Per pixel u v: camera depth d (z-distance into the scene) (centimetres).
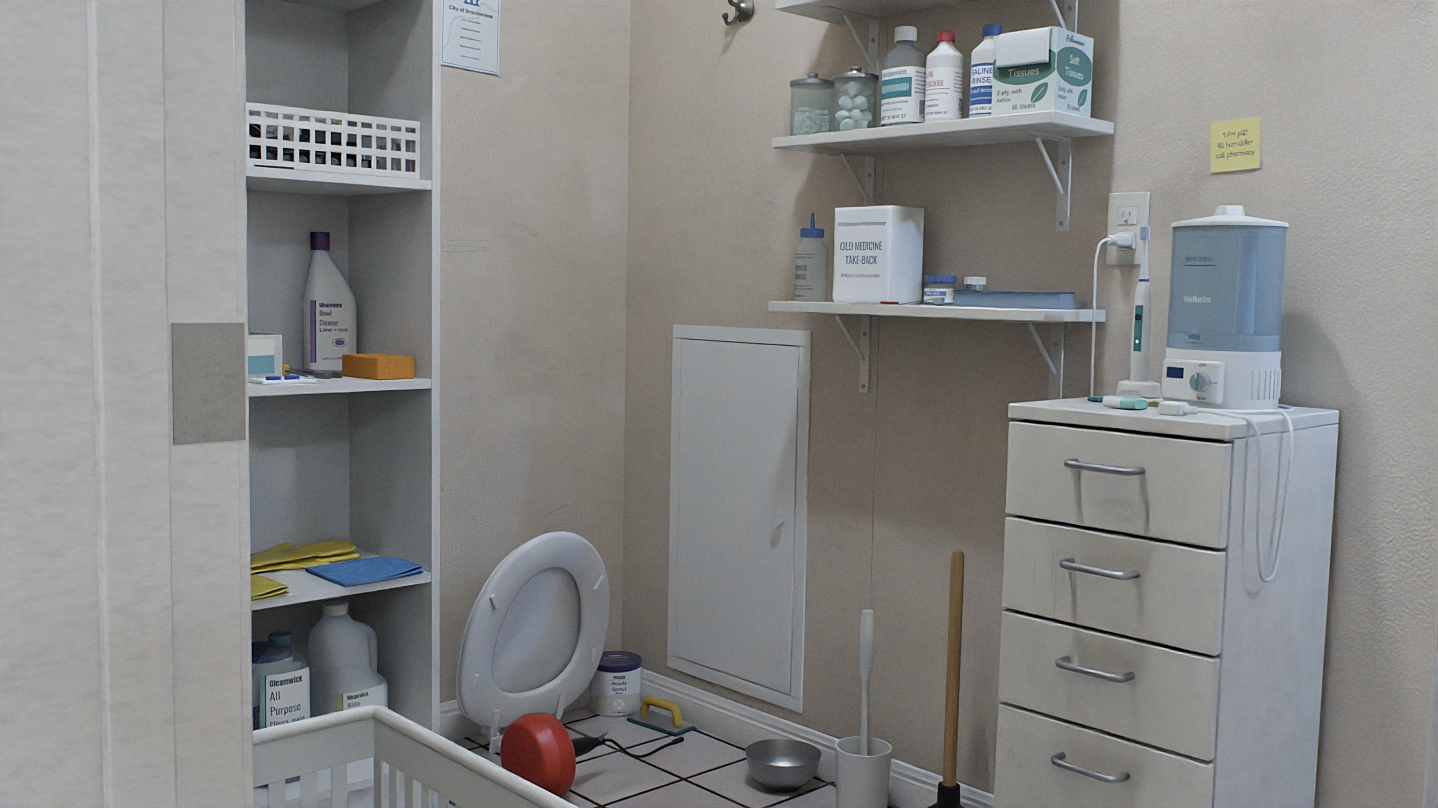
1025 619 177.4
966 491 227.8
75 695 60.5
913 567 237.4
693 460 280.2
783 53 256.0
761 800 242.7
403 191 228.7
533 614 263.5
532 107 274.4
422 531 230.9
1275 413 167.5
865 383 243.5
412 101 227.1
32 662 59.1
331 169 214.6
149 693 61.8
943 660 233.2
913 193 233.7
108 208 58.9
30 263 57.8
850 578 249.0
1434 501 171.4
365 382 217.6
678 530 284.9
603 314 291.8
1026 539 176.7
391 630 241.0
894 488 239.9
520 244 274.9
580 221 285.4
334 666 229.1
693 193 277.5
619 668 286.6
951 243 227.9
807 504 256.4
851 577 248.7
